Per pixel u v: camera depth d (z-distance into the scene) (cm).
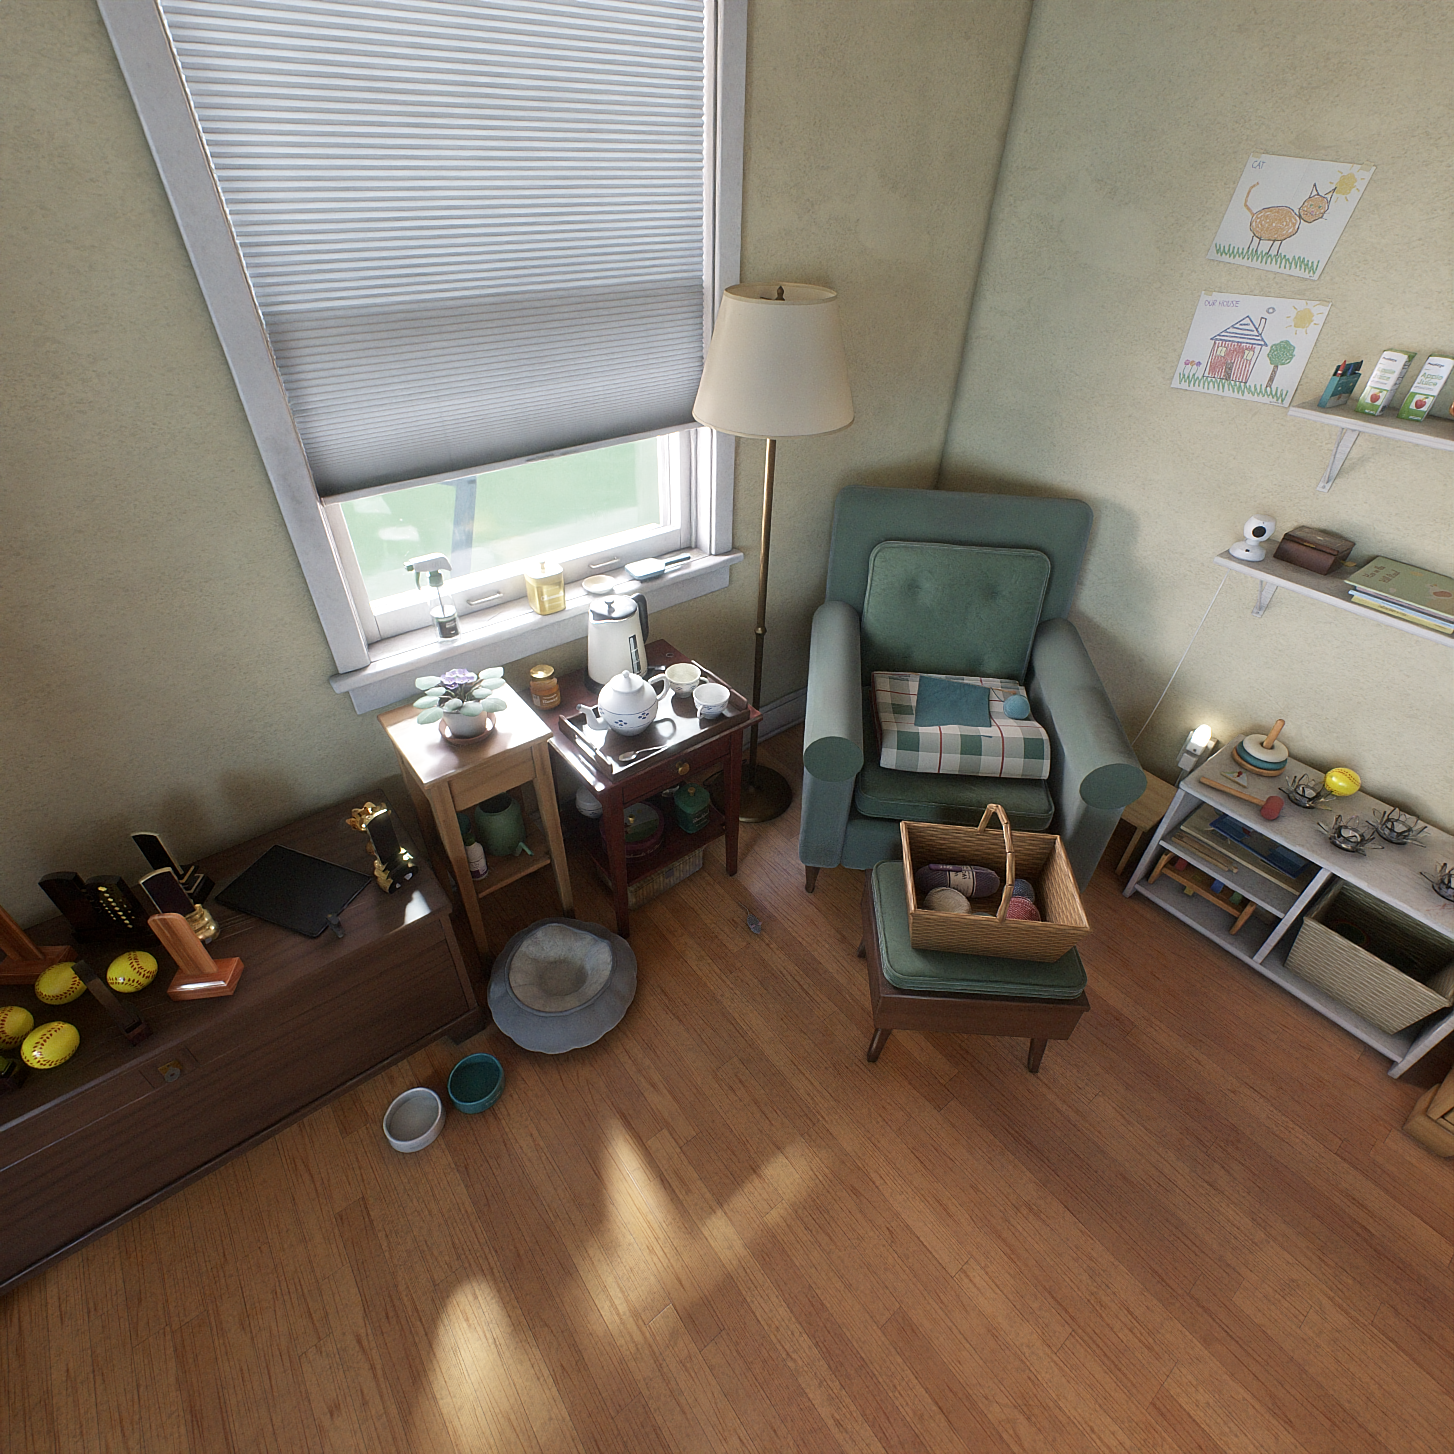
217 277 120.0
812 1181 160.0
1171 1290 146.6
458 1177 159.1
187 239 115.8
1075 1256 150.6
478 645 179.1
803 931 210.0
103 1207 141.1
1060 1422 131.2
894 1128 168.9
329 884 158.0
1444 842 180.5
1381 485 171.9
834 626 220.3
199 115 112.7
